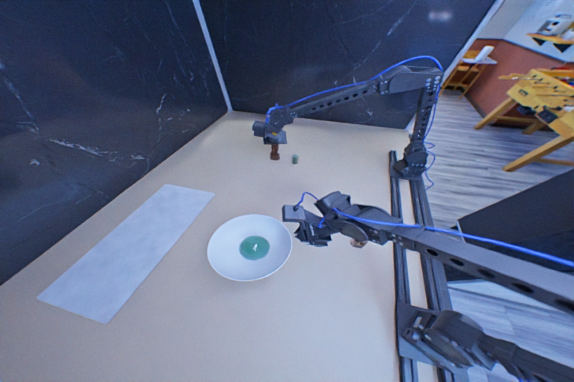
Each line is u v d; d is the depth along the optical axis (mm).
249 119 1362
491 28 3162
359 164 997
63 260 638
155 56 819
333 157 1041
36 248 636
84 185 712
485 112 3114
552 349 1088
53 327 509
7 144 517
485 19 735
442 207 1817
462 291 1290
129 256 646
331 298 557
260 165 993
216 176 933
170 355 469
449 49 850
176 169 972
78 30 580
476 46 3397
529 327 1160
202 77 1105
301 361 461
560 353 1076
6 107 498
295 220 372
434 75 492
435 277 572
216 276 601
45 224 639
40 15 506
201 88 1123
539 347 1094
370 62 967
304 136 1196
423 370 450
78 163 675
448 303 549
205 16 965
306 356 467
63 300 553
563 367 243
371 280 592
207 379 440
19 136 532
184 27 907
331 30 892
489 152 2449
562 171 2183
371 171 957
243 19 937
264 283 586
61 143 618
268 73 1144
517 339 1120
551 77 1990
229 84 1273
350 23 854
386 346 480
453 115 3203
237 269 565
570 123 1676
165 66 874
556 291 172
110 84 696
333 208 376
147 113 859
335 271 611
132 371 449
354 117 1264
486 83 3300
